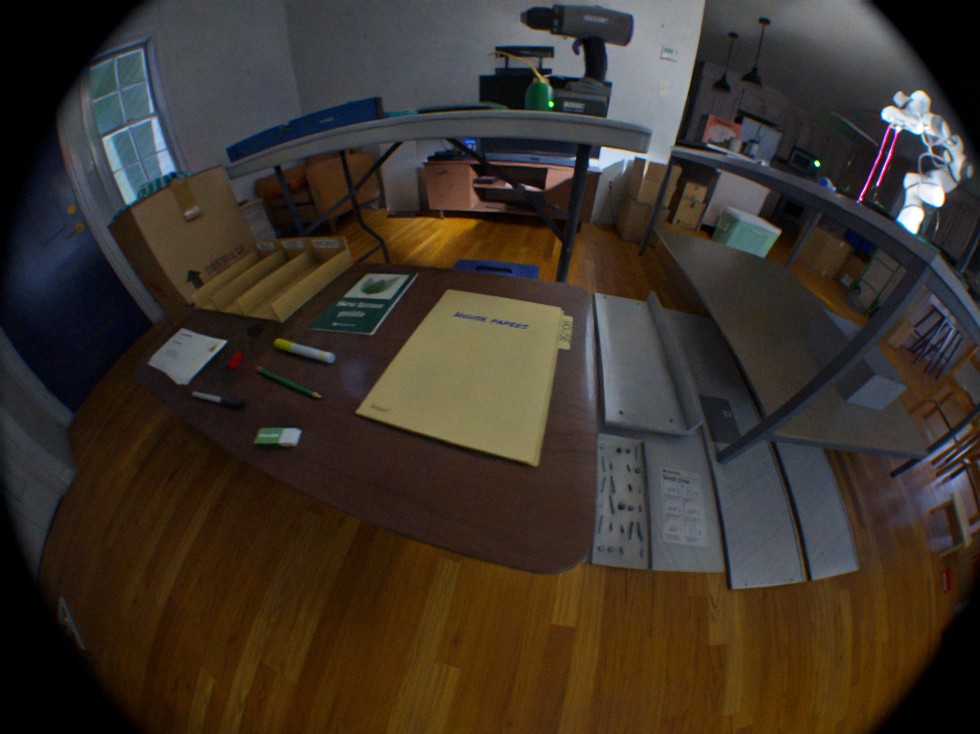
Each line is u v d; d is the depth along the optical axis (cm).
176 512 47.5
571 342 39.9
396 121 40.1
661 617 42.8
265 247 58.4
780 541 48.5
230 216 53.0
